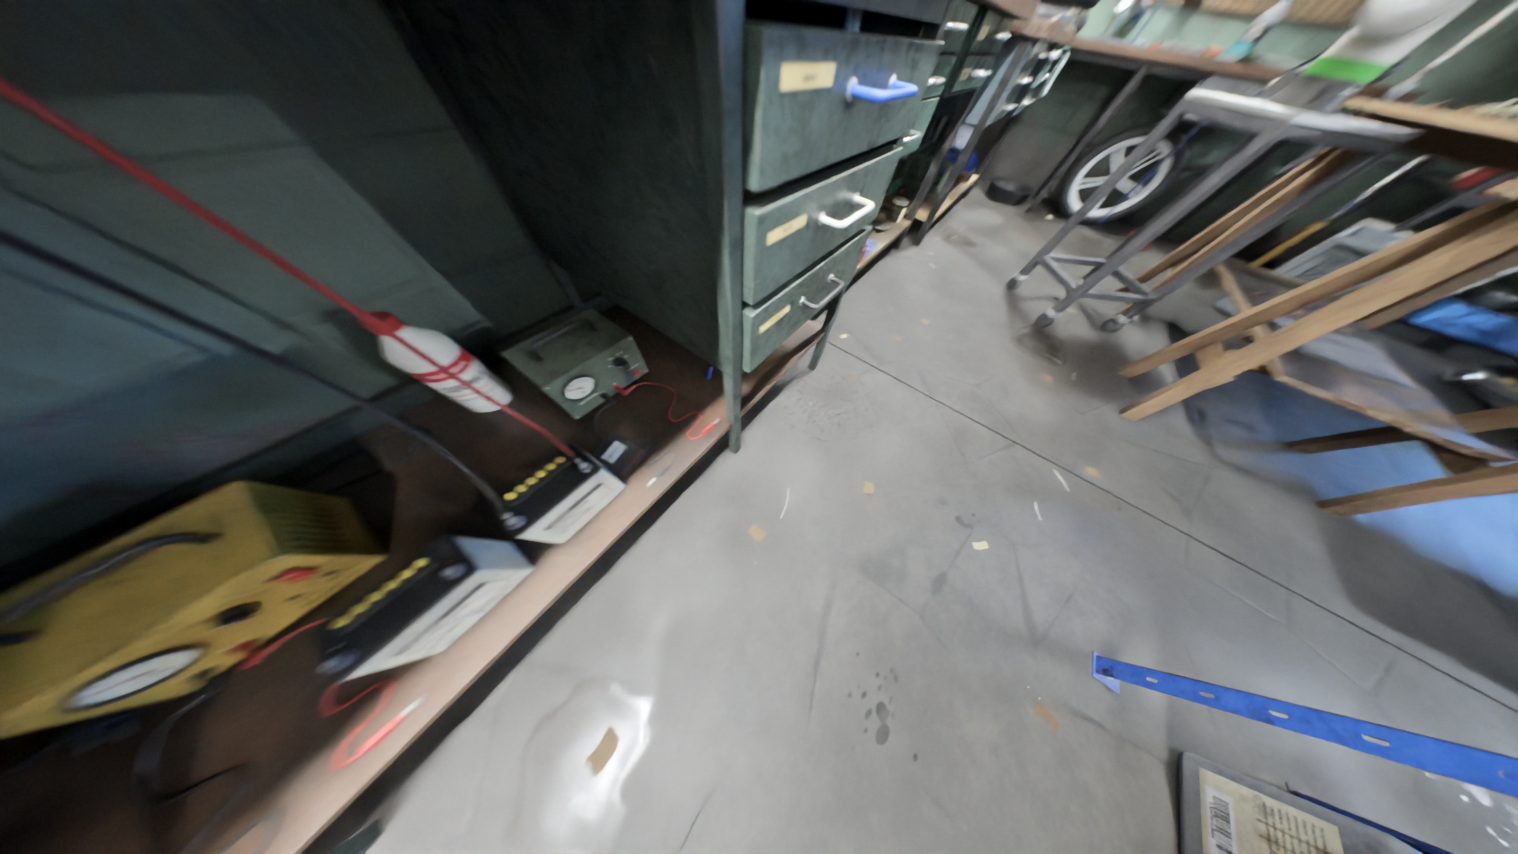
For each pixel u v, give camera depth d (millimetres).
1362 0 1434
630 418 643
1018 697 583
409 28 373
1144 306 1249
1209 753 564
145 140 314
